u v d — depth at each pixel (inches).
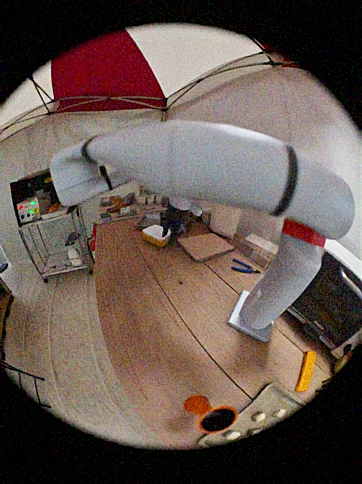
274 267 6.46
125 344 6.89
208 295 12.06
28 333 12.12
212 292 12.41
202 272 15.26
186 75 19.44
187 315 9.94
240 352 6.15
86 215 51.35
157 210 36.39
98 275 13.18
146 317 9.48
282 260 5.73
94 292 37.82
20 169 22.09
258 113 13.85
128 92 29.76
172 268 15.70
